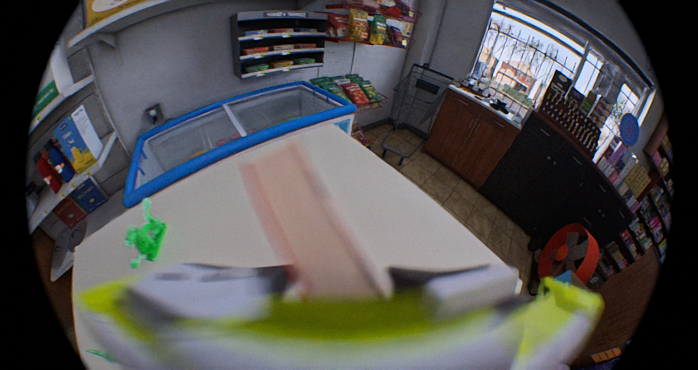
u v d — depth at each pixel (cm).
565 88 84.9
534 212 138.0
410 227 43.6
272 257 33.9
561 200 108.8
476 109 153.3
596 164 71.9
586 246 66.0
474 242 41.8
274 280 6.9
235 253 32.7
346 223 42.3
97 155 33.1
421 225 44.3
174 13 42.8
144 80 52.8
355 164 57.4
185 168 54.6
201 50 69.7
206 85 86.2
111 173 55.6
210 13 57.9
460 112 168.2
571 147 88.1
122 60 34.9
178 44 56.9
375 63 177.3
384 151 202.3
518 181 145.1
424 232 42.9
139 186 46.6
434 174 203.2
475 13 126.5
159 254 26.8
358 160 59.0
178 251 29.0
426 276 6.4
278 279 7.5
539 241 124.4
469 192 190.1
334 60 143.0
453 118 177.5
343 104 107.9
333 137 66.5
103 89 32.7
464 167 191.9
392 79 215.2
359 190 50.1
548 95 97.7
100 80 28.5
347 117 106.5
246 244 34.7
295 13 78.8
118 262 20.2
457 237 42.6
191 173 58.6
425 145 221.1
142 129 66.2
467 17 136.3
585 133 76.1
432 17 149.0
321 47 110.5
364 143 182.6
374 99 153.5
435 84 188.4
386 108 248.9
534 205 136.4
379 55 172.7
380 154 214.6
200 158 58.5
